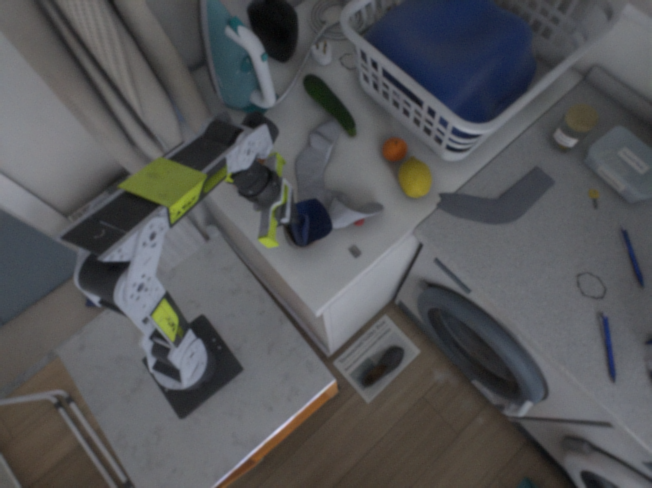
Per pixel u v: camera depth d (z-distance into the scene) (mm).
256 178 682
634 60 988
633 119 1055
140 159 854
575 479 1301
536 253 931
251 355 833
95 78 681
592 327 873
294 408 798
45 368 1718
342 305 1030
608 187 988
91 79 722
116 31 648
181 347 662
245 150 601
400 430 1630
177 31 1013
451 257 928
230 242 1807
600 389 830
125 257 438
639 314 882
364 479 1572
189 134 1045
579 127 936
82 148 1064
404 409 1657
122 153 798
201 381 767
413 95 966
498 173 1002
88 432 1612
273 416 793
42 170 1030
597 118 941
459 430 1630
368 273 961
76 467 1591
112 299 459
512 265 921
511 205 968
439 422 1640
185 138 1041
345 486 1564
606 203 973
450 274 1054
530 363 1089
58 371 1714
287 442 1617
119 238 431
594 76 1072
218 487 992
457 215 961
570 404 1088
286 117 1062
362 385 1686
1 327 1778
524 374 1090
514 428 1631
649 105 1016
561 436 1290
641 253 930
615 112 1063
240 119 1060
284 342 841
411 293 1514
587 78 1090
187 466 764
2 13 558
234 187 992
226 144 589
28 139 949
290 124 1054
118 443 778
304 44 1146
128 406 800
